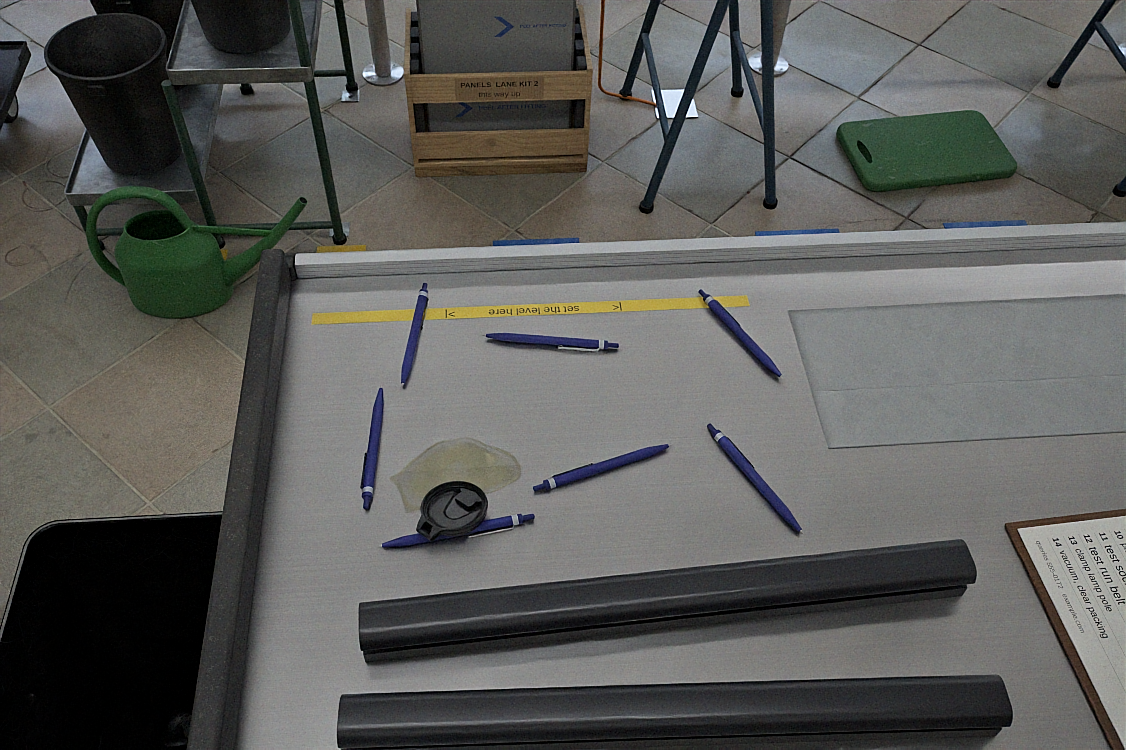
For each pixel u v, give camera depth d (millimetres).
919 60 2912
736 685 820
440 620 848
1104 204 2552
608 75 2833
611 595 865
